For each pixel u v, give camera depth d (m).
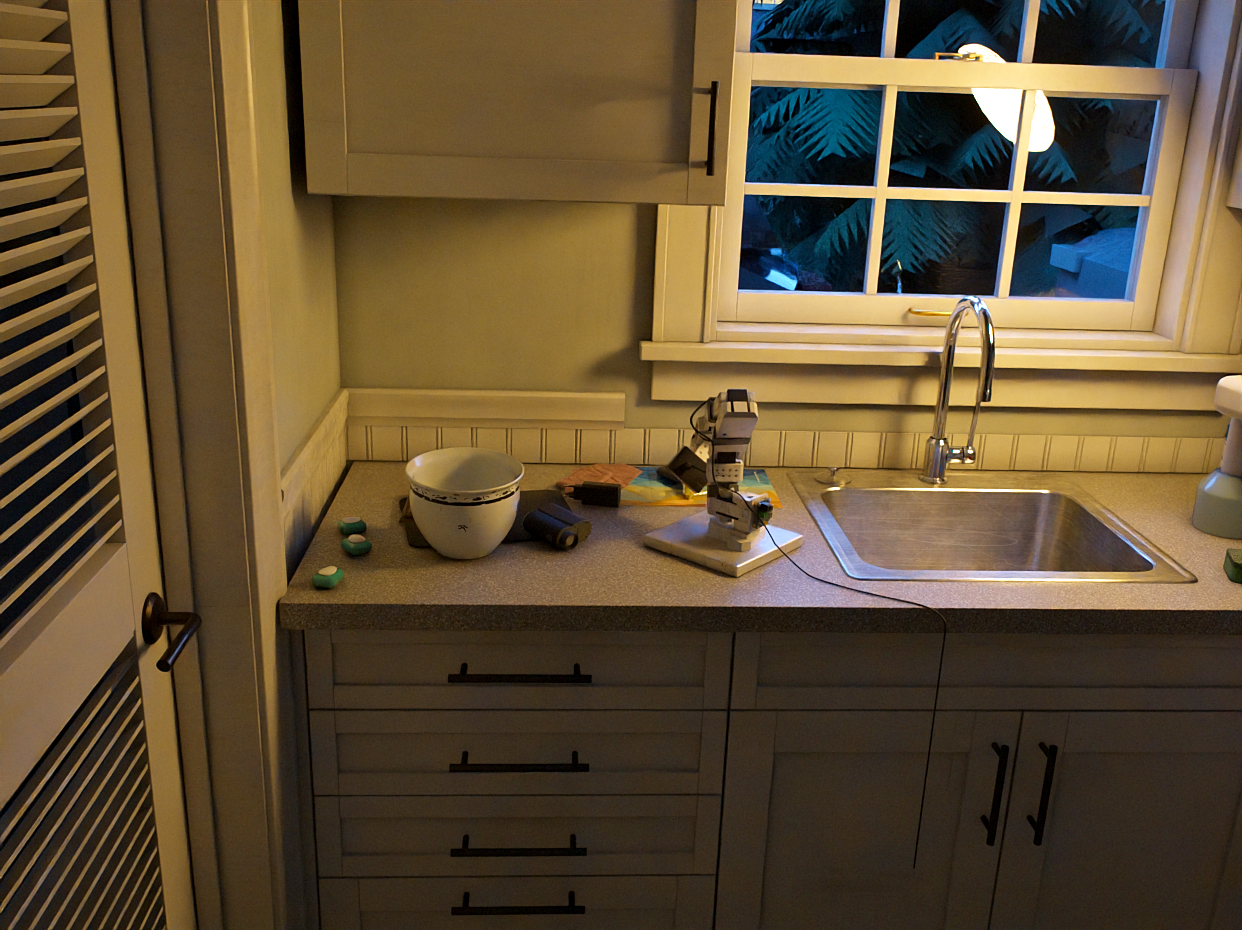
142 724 1.411
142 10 1.271
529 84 1.675
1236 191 2.052
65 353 2.070
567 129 1.697
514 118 1.688
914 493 2.113
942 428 2.119
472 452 1.805
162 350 1.378
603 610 1.603
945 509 2.124
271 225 1.581
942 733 1.741
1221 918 1.879
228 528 1.463
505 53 1.660
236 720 1.548
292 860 1.702
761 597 1.642
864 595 1.661
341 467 2.113
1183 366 2.142
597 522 1.901
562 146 1.704
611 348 2.122
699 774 1.740
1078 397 2.186
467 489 1.823
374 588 1.627
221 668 1.523
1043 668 1.725
